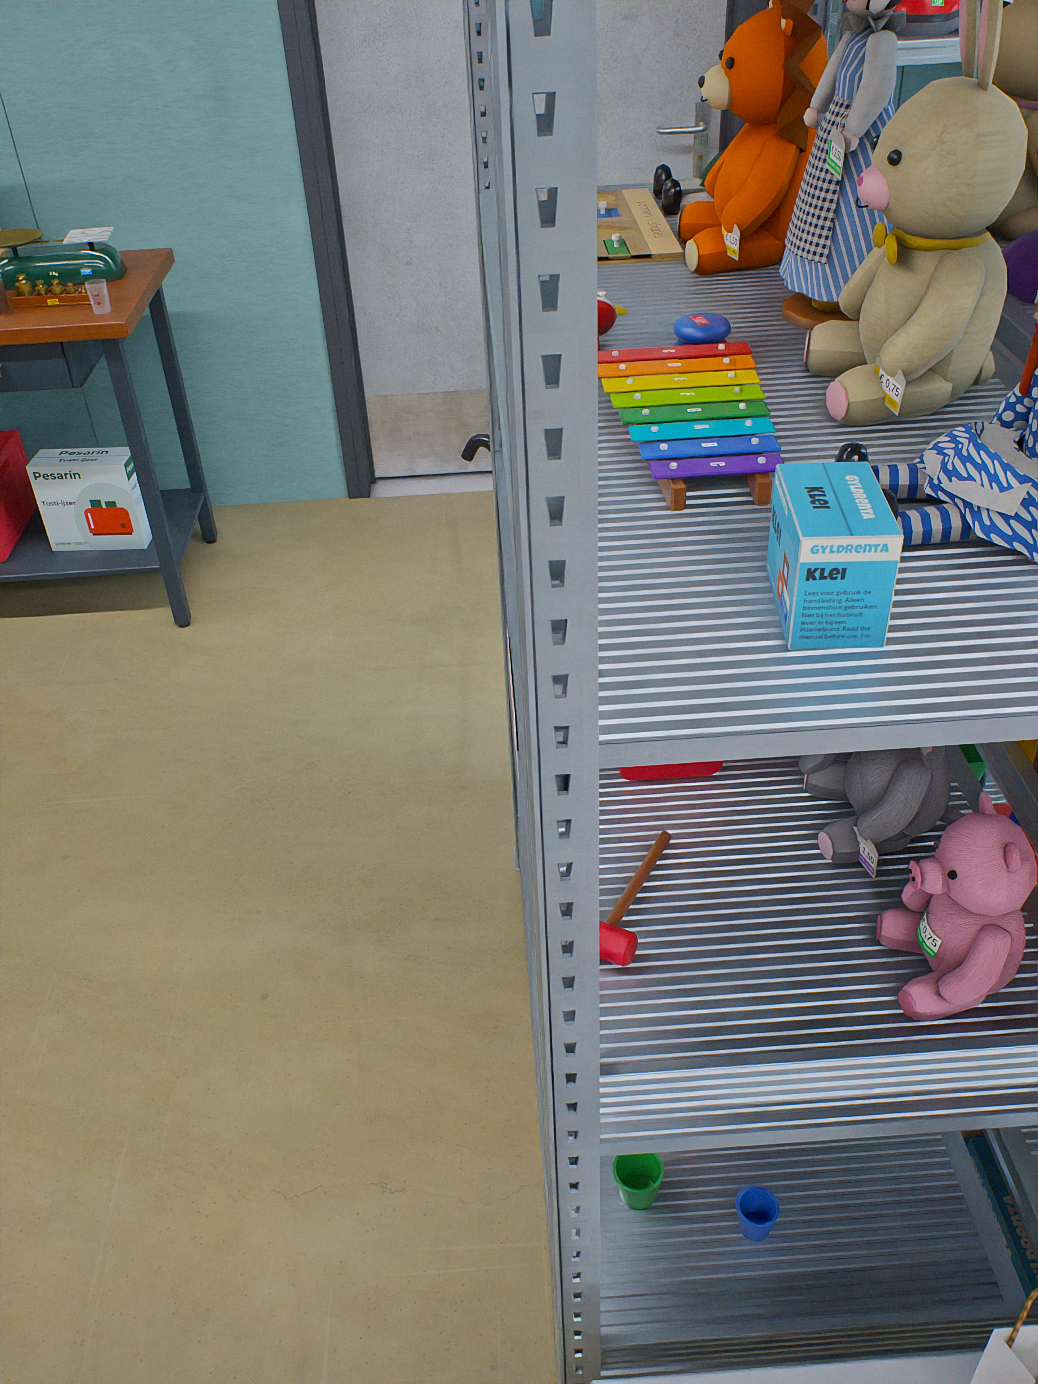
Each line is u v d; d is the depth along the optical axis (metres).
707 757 0.682
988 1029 0.977
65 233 3.349
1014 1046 0.820
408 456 3.935
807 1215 1.270
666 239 1.423
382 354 3.723
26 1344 1.735
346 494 3.882
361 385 3.749
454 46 3.219
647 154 3.409
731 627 0.759
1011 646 0.728
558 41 0.421
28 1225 1.885
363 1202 1.891
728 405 0.975
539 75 0.427
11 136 3.193
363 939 2.339
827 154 1.099
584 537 0.543
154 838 2.603
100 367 3.585
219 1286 1.792
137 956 2.330
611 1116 0.927
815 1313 1.189
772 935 1.071
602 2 3.174
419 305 3.637
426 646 3.164
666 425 0.948
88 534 3.274
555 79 0.428
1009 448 0.836
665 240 1.420
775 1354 1.078
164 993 2.252
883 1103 0.928
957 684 0.701
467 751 2.798
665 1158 1.333
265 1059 2.120
